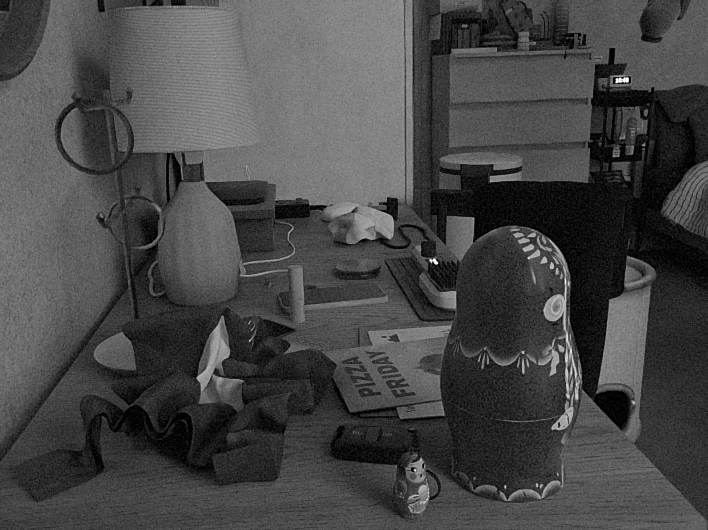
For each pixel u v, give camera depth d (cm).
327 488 53.0
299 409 59.2
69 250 87.2
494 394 47.8
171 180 165.1
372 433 57.4
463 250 283.9
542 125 328.9
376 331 83.2
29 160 75.7
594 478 53.4
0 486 54.9
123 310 94.8
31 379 72.8
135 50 81.9
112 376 74.1
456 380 49.8
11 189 70.4
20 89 74.5
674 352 257.6
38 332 75.4
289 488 53.2
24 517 50.9
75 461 57.1
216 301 94.8
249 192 127.5
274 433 55.3
